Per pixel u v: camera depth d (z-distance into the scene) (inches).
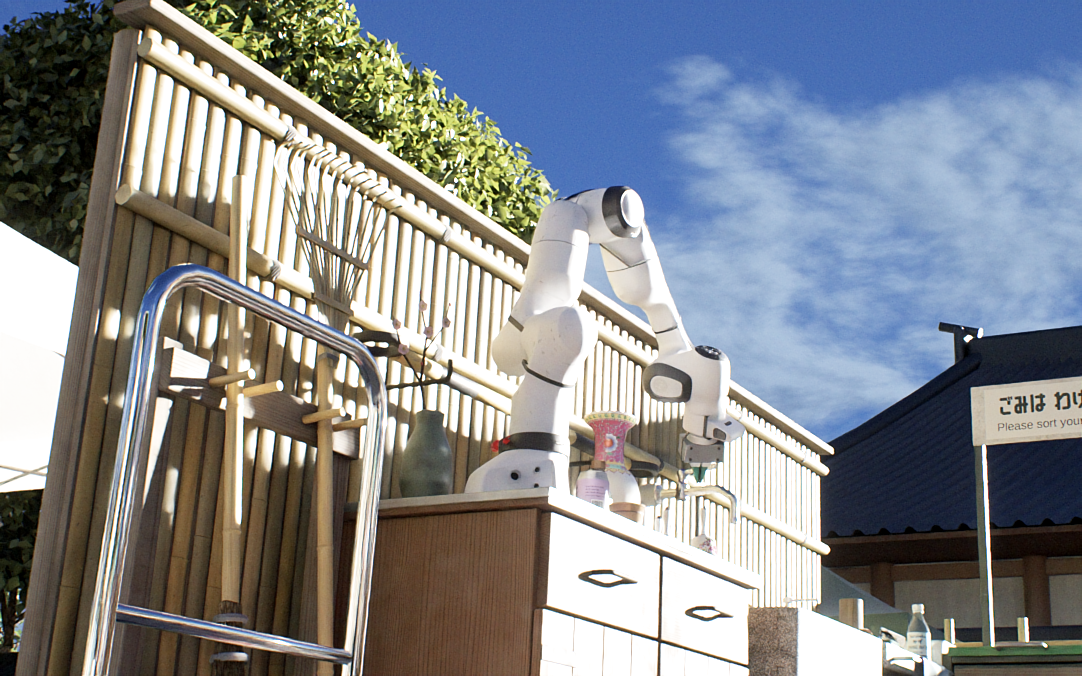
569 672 104.09
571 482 151.29
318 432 106.21
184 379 96.10
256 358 112.01
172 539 102.81
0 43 823.85
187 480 104.34
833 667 139.95
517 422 112.82
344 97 760.53
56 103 790.30
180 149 107.78
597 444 138.53
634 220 120.80
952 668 174.71
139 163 103.92
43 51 815.35
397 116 757.50
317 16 827.26
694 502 175.46
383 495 123.52
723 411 127.22
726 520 182.75
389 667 106.55
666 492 156.38
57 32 896.66
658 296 127.04
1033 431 195.89
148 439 94.26
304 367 116.78
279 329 114.62
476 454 136.32
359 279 113.55
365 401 122.95
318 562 102.81
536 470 110.00
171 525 102.48
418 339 128.64
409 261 131.48
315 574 107.45
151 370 61.69
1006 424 197.88
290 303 116.74
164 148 106.73
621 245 124.31
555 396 112.98
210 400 97.94
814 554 207.11
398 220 130.78
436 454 113.17
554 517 104.87
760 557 190.61
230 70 113.16
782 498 199.54
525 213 866.89
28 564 794.91
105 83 745.68
